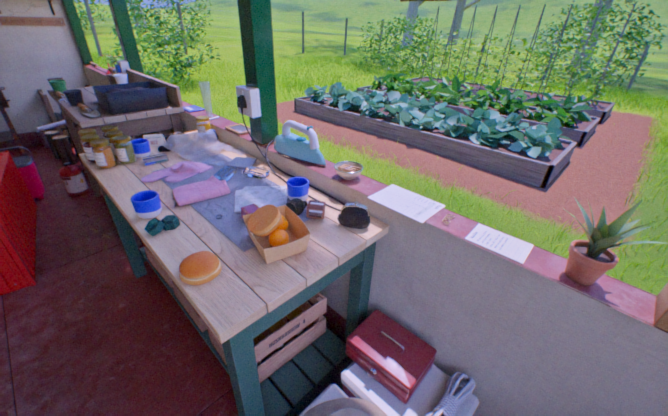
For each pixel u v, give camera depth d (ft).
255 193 3.892
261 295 2.478
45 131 11.853
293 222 3.177
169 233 3.163
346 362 4.331
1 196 5.865
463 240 2.836
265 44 4.202
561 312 2.435
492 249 2.691
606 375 2.357
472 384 3.117
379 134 14.410
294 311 4.348
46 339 4.916
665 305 2.016
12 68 11.047
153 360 4.658
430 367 3.436
